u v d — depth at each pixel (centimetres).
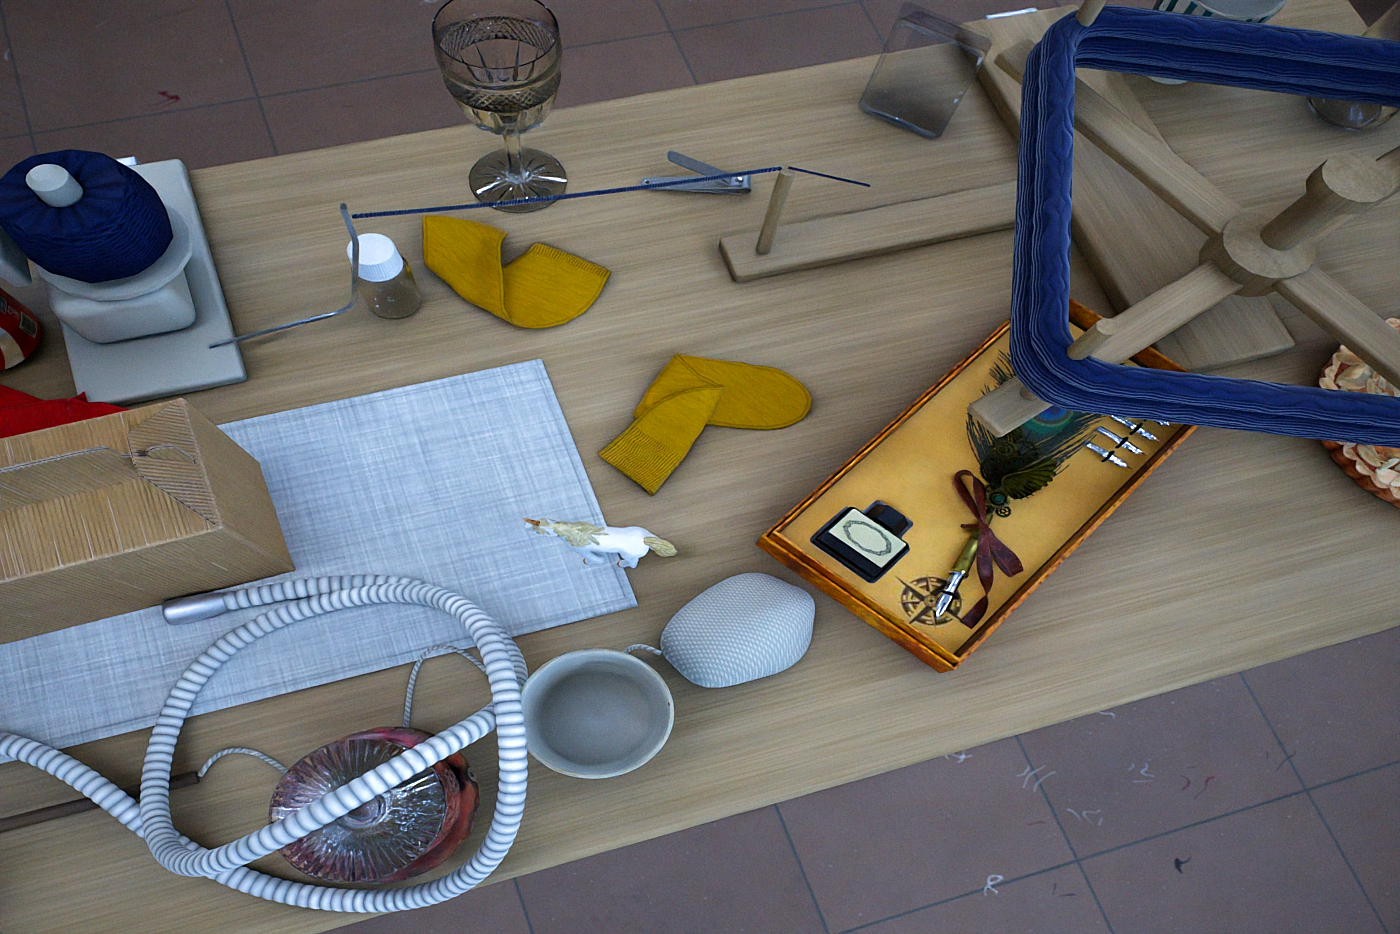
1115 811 141.9
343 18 178.1
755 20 184.5
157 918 60.4
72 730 63.4
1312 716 148.5
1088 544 72.6
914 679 68.5
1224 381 59.6
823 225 78.4
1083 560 72.2
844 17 186.2
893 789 140.8
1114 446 73.5
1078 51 70.5
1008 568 69.0
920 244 79.5
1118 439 73.0
